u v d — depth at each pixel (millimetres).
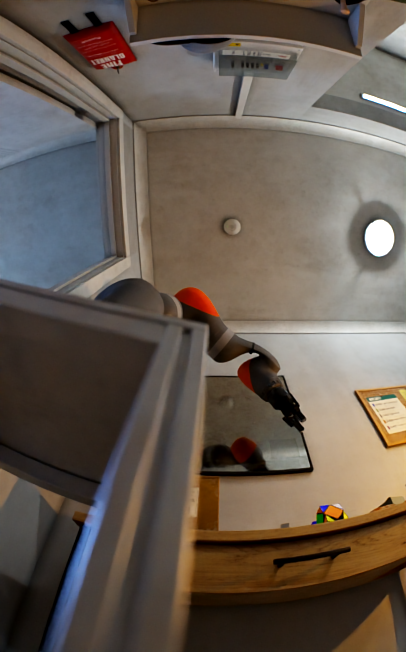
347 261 1729
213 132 1458
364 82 911
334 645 227
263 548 373
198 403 160
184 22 365
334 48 354
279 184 1567
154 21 365
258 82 867
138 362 231
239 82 885
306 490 773
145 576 64
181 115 1354
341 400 1202
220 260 1823
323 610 353
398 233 1580
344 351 1643
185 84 918
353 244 1672
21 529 487
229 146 1492
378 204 1520
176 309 838
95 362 283
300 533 379
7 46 304
